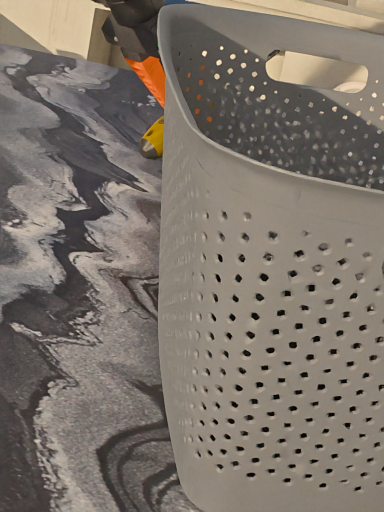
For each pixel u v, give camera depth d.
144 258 0.862
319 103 0.805
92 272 0.818
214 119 0.792
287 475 0.530
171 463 0.600
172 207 0.583
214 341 0.499
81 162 1.051
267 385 0.497
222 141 0.799
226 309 0.485
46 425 0.611
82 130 1.150
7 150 1.043
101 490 0.563
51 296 0.767
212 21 0.769
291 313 0.473
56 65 1.397
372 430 0.513
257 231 0.455
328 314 0.472
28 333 0.709
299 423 0.510
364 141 0.815
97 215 0.929
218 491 0.543
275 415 0.510
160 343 0.686
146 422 0.636
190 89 0.774
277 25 0.783
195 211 0.495
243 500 0.543
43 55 1.437
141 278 0.826
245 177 0.447
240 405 0.507
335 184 0.428
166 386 0.632
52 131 1.127
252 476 0.548
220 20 0.770
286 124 0.806
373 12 2.208
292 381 0.495
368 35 0.797
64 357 0.689
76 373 0.673
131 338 0.731
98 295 0.783
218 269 0.479
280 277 0.463
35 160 1.031
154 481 0.580
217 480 0.539
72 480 0.566
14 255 0.819
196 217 0.494
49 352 0.691
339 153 0.817
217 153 0.454
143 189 1.013
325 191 0.435
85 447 0.598
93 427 0.619
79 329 0.729
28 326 0.718
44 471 0.568
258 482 0.534
